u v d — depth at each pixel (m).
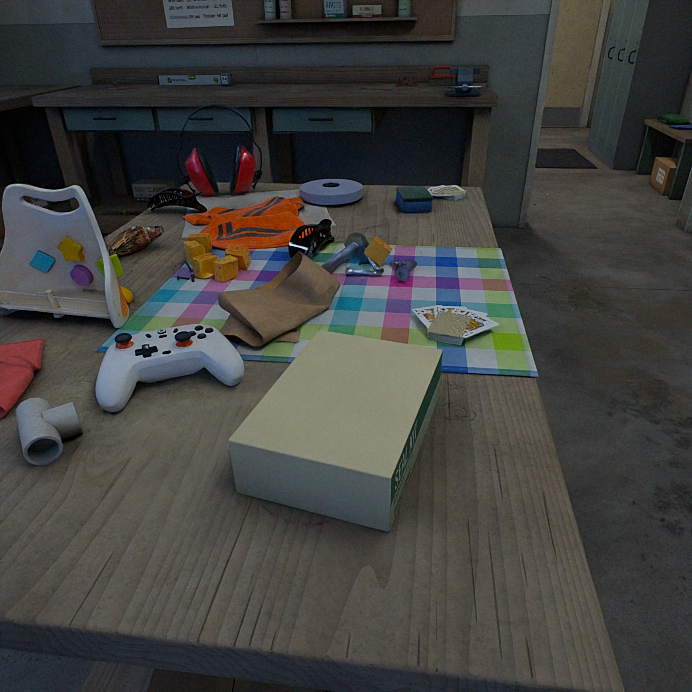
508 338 0.712
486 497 0.479
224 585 0.409
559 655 0.360
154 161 3.830
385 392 0.512
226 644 0.371
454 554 0.429
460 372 0.649
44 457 0.528
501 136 3.459
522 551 0.431
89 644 0.390
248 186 1.303
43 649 0.402
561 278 2.994
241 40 3.346
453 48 3.250
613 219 3.840
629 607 1.328
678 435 1.866
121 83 3.575
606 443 1.837
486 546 0.435
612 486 1.669
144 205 3.686
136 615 0.389
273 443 0.453
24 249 0.776
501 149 3.497
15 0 3.426
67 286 0.827
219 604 0.396
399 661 0.358
